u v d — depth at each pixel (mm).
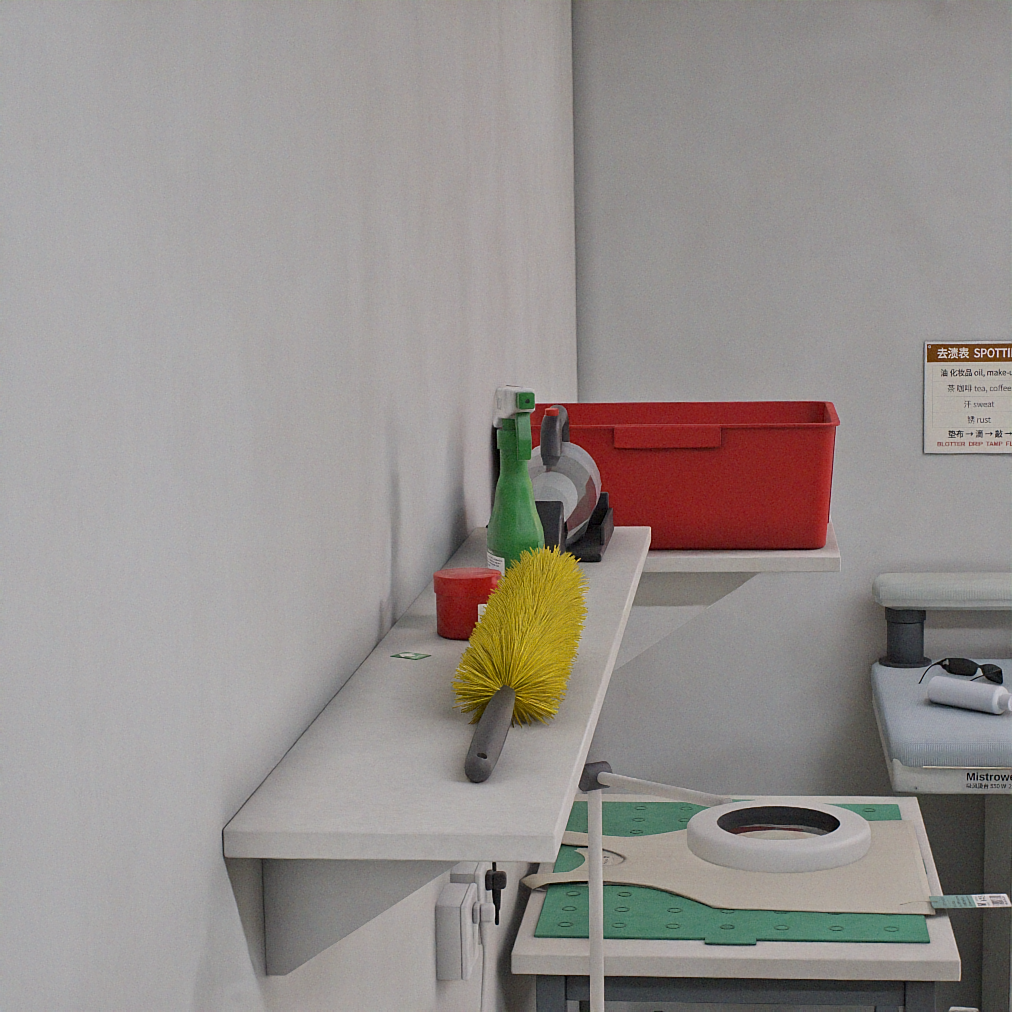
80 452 1155
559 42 4036
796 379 4364
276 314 1632
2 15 1033
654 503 2945
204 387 1417
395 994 2158
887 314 4327
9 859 1040
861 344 4341
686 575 3019
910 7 4242
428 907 2379
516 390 2146
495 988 2989
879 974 2941
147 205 1284
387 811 1493
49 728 1101
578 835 3500
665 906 3164
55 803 1110
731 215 4334
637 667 4480
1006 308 4300
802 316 4346
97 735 1182
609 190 4354
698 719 4481
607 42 4314
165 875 1317
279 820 1475
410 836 1444
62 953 1119
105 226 1200
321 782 1571
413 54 2295
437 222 2466
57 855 1113
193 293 1390
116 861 1216
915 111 4268
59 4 1119
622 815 3638
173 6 1341
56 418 1115
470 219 2754
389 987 2123
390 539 2140
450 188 2573
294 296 1696
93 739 1175
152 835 1289
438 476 2467
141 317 1271
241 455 1519
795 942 3013
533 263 3541
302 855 1454
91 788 1171
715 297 4360
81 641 1155
